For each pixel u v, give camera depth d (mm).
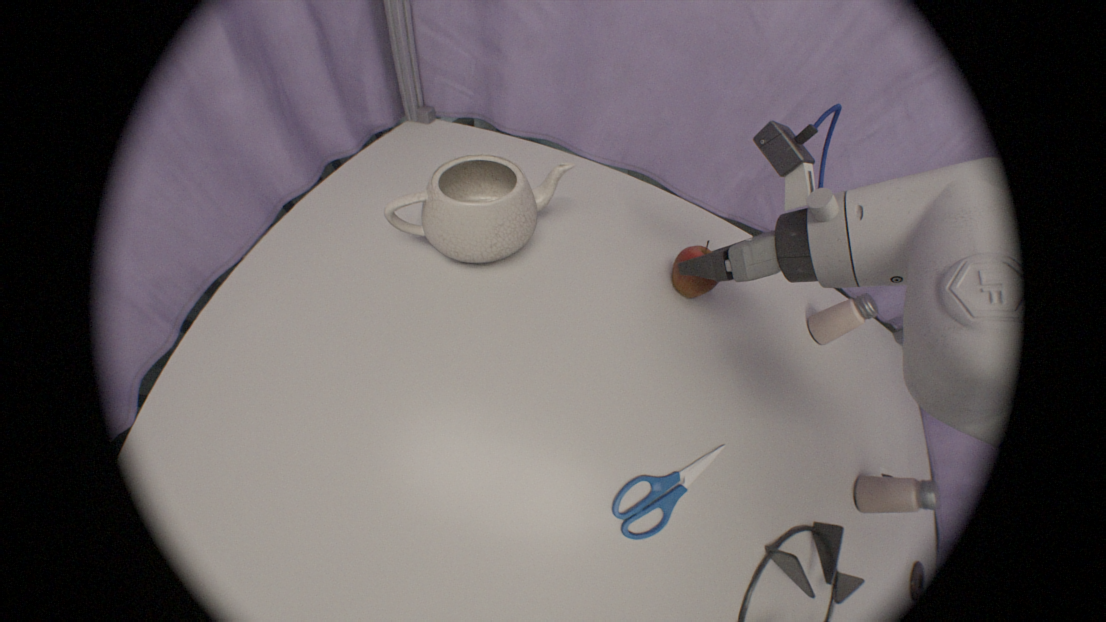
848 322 264
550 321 258
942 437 232
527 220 246
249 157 191
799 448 229
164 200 108
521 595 137
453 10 263
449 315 241
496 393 215
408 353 216
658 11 208
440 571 136
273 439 149
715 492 197
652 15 214
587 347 251
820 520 185
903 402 303
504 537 159
